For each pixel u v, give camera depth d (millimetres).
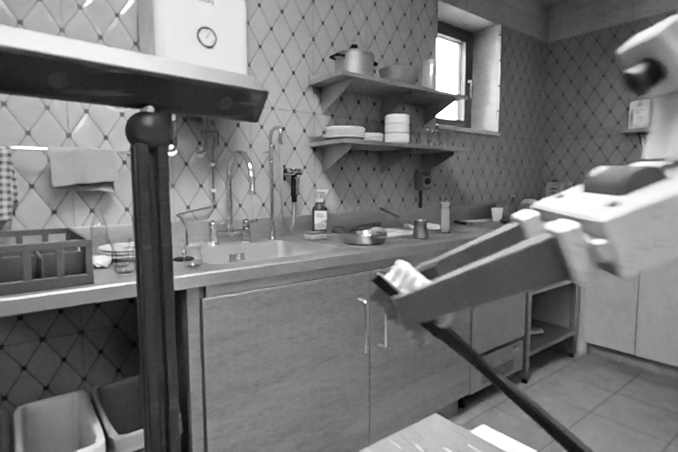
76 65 236
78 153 1459
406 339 1775
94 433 1203
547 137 3536
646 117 2867
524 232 271
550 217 266
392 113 2469
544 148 3561
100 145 1572
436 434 506
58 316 1530
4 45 213
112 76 251
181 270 1250
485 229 2361
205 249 1708
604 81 3176
